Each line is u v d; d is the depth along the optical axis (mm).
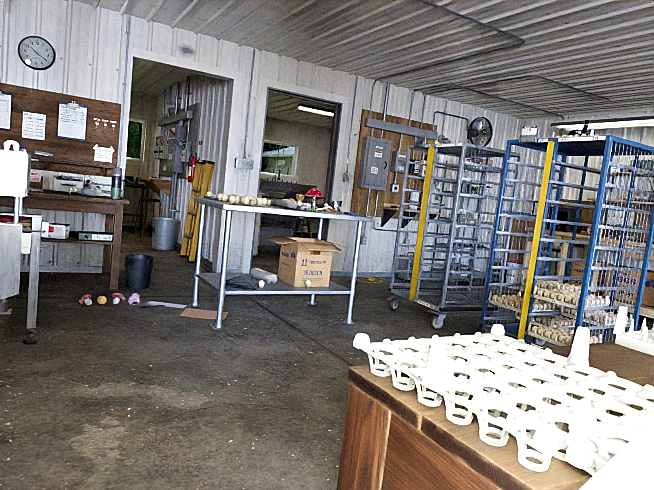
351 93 5870
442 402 625
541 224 3185
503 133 7226
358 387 694
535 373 679
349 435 715
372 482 662
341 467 729
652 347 979
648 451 84
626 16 3386
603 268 3011
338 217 3681
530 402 579
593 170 3354
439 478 557
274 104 8490
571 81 5079
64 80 4385
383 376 693
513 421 507
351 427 711
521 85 5494
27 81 4266
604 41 3861
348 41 4564
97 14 4438
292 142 10396
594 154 3537
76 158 4504
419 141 4306
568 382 643
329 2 3734
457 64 4915
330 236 5982
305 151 10582
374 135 6071
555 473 482
